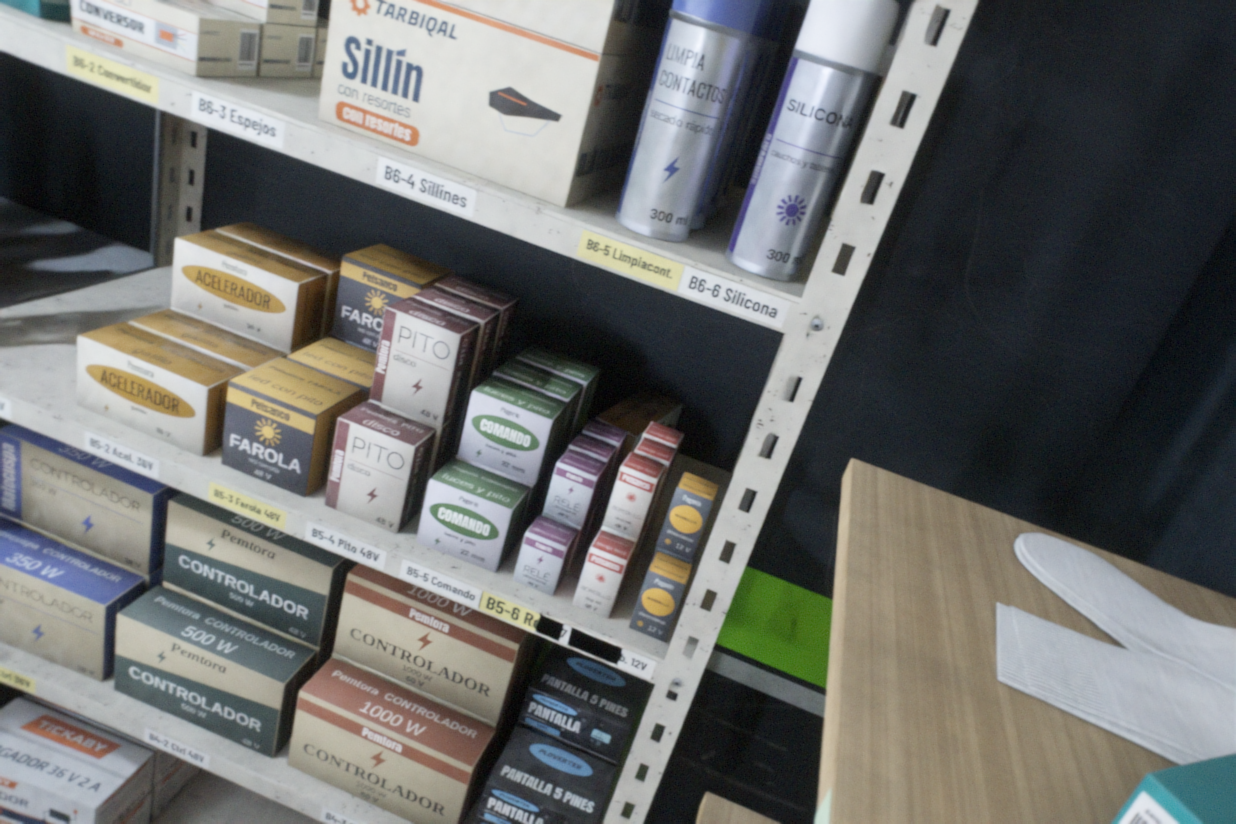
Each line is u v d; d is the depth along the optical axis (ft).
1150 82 2.844
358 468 2.614
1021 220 3.079
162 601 3.198
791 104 1.982
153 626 3.084
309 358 2.885
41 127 3.936
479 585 2.568
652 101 2.065
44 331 3.152
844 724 1.211
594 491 2.620
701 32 1.960
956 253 3.169
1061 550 1.880
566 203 2.169
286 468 2.679
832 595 3.782
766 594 3.859
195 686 3.125
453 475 2.616
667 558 2.570
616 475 3.242
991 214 3.096
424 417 2.686
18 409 2.769
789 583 3.811
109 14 2.296
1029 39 2.883
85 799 3.547
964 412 3.363
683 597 2.791
